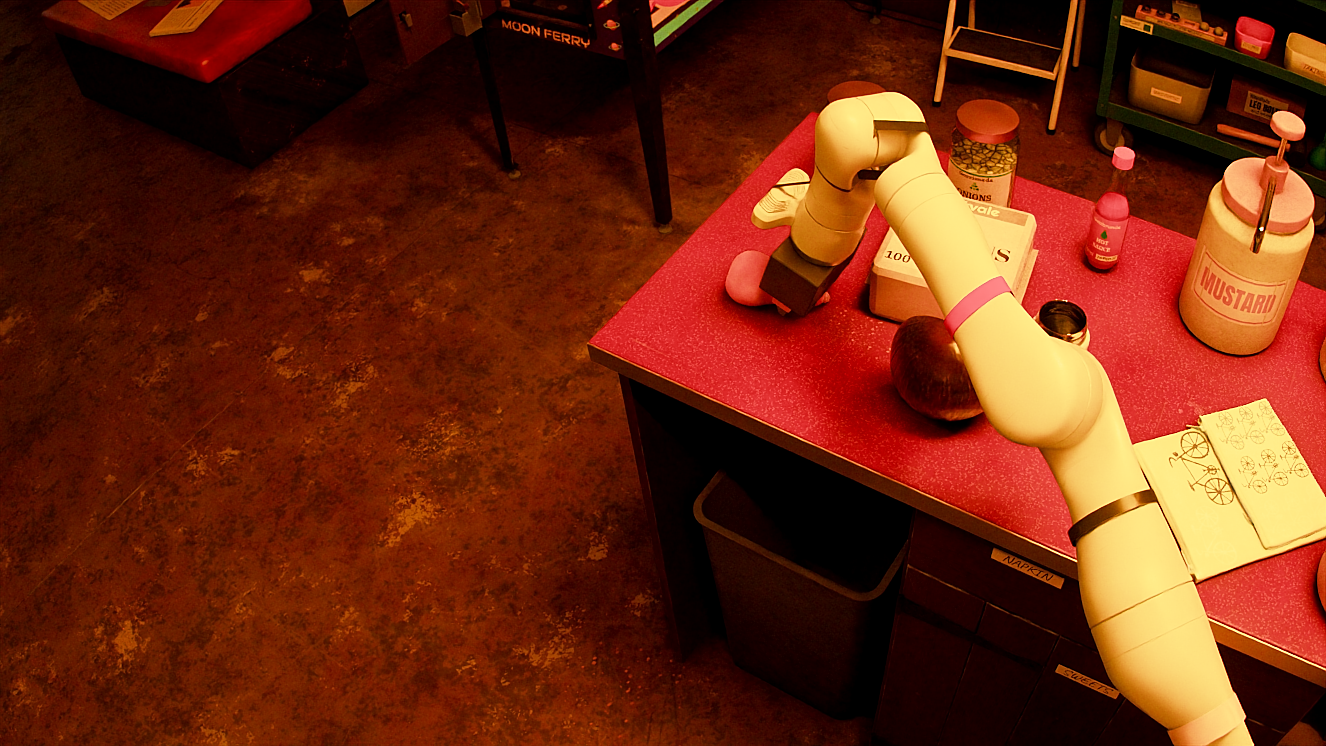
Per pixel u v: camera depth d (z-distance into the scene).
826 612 1.487
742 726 1.799
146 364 2.688
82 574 2.204
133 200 3.278
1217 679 0.663
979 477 1.034
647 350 1.221
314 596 2.107
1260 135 2.508
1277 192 0.973
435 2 2.409
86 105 3.853
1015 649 1.154
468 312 2.663
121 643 2.060
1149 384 1.083
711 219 1.373
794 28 3.467
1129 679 0.695
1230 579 0.896
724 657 1.904
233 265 2.940
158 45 3.106
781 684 1.811
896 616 1.312
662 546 1.612
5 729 1.910
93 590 2.168
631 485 2.217
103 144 3.591
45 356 2.774
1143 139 2.835
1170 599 0.692
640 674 1.901
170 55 3.053
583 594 2.041
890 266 1.150
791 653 1.678
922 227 0.886
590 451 2.296
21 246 3.204
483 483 2.270
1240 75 2.502
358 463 2.353
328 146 3.315
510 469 2.288
